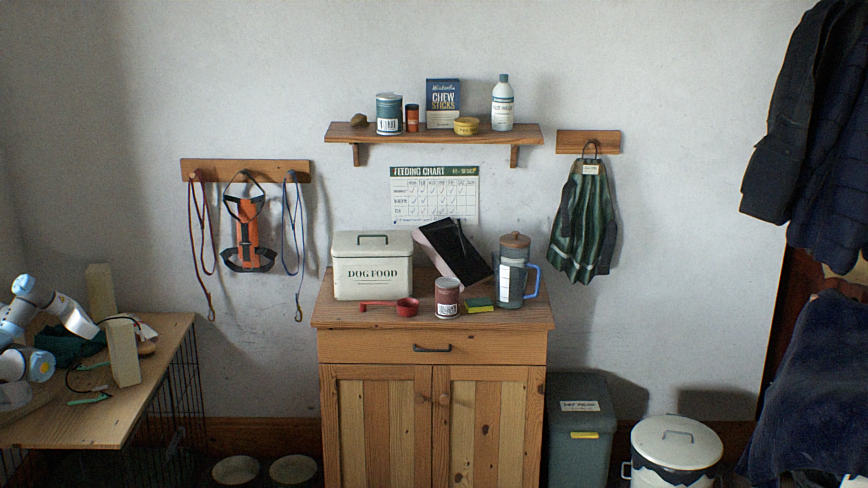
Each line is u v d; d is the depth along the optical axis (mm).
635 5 2740
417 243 2849
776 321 3397
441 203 2997
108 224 3029
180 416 3341
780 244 3062
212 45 2787
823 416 2327
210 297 3078
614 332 3199
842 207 2574
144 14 2749
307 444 3368
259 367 3256
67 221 3024
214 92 2847
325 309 2761
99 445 2418
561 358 3242
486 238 3052
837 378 2452
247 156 2933
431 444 2891
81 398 2624
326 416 2845
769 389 2628
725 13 2750
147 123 2888
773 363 3460
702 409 3331
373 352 2751
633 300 3148
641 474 2767
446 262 2811
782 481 2578
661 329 3195
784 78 2612
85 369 2770
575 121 2887
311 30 2769
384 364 2772
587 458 2950
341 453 2911
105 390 2666
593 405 3007
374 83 2836
